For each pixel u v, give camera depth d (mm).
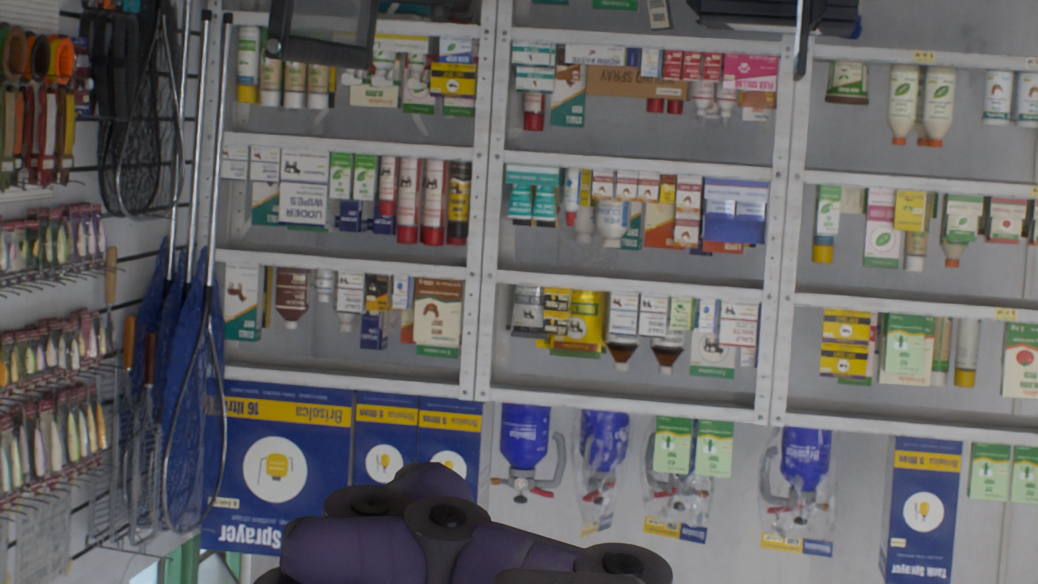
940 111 4687
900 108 4705
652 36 4730
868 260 4772
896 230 4758
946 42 6056
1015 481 4746
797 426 4766
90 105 4045
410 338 5050
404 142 5140
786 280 4735
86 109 4000
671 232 4887
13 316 3848
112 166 4122
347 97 6349
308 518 223
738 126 6173
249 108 5199
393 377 5151
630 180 4793
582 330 4923
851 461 6219
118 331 4467
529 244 6306
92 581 4477
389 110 6333
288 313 4960
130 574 4744
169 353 4565
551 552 219
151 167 4611
